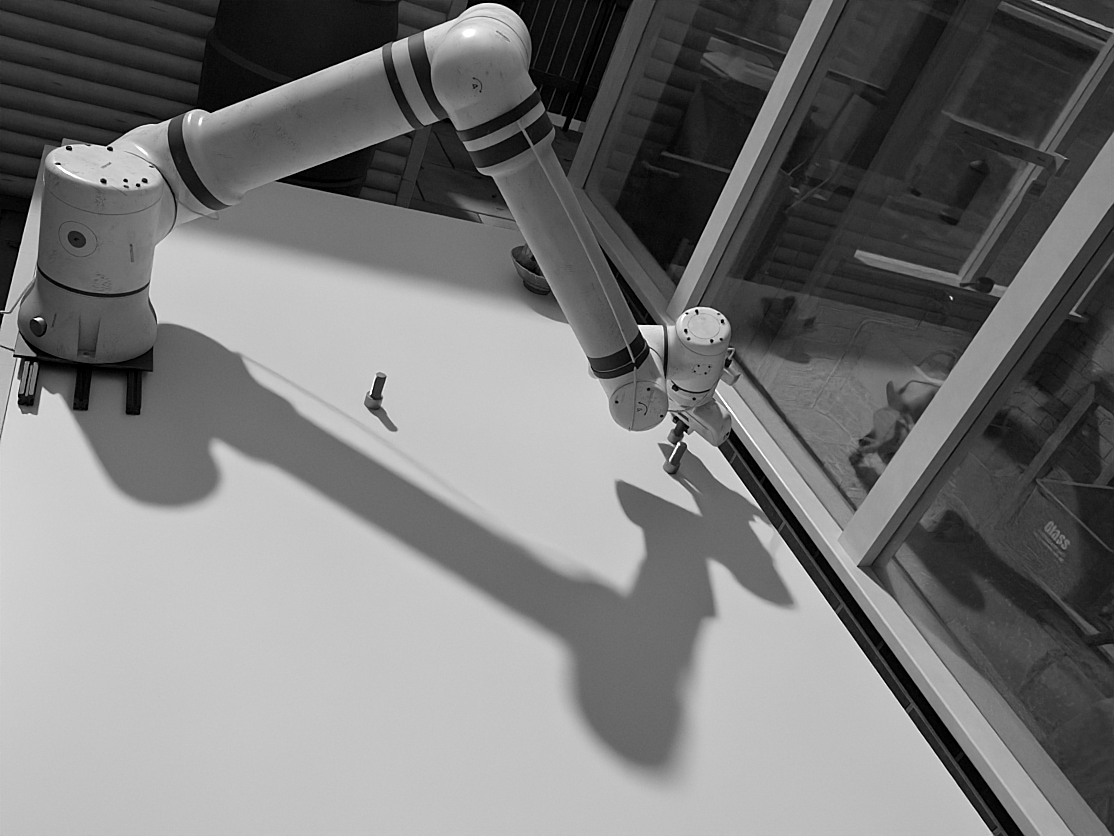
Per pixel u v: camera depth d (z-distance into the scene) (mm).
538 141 1300
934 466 1600
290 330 1741
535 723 1184
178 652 1082
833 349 3766
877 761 1351
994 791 1378
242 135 1430
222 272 1826
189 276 1770
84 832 883
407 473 1512
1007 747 1437
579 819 1091
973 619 3411
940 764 1394
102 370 1451
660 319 2369
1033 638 3452
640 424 1535
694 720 1288
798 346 3695
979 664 2070
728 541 1684
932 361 3722
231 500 1318
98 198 1290
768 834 1171
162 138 1445
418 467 1536
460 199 5084
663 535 1627
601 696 1263
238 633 1135
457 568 1369
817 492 1894
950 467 1617
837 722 1389
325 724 1074
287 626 1170
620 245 2696
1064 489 3718
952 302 3813
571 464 1708
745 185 2163
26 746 930
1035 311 1439
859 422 3755
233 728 1028
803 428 3862
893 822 1264
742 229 2236
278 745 1030
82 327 1393
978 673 1572
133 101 3248
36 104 3160
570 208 1370
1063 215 1414
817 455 2583
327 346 1741
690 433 1891
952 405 1561
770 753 1288
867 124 2131
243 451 1413
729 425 1792
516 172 1323
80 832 882
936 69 3110
